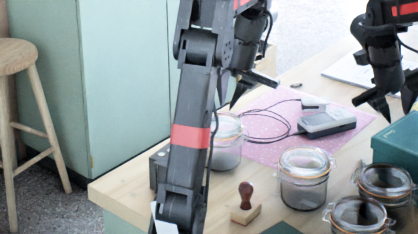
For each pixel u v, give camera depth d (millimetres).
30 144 3364
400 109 1841
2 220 3037
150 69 3226
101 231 2954
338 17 4785
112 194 1567
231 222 1472
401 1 1430
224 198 1542
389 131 1541
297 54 4322
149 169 1566
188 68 1307
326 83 1974
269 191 1558
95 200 1596
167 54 3281
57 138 3208
